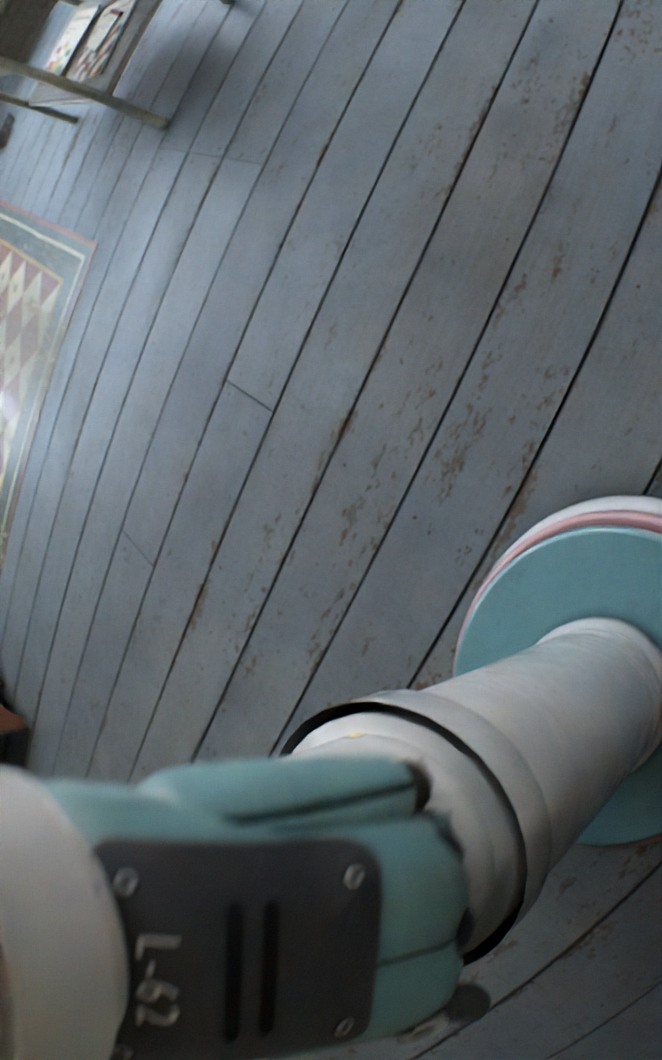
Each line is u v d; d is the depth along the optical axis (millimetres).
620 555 566
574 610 594
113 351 1443
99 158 1607
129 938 57
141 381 1355
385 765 93
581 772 326
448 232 871
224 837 74
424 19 893
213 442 1186
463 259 855
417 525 896
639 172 676
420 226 903
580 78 717
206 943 60
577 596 593
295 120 1088
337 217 1011
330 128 1028
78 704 1510
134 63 1553
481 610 662
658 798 514
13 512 1790
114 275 1471
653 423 681
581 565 592
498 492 816
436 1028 95
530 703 345
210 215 1234
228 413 1162
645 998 586
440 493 874
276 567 1069
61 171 1781
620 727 395
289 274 1077
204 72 1304
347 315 990
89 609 1469
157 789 78
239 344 1153
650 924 612
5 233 2061
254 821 78
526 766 278
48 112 1674
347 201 998
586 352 741
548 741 319
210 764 85
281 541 1064
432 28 883
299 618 1032
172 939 59
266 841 75
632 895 637
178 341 1274
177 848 68
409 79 916
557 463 763
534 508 782
